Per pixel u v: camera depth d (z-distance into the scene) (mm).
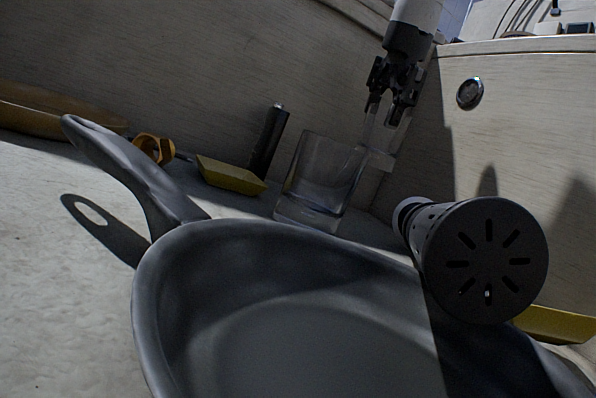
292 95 588
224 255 158
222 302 145
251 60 542
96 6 420
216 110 547
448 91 598
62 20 405
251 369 116
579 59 363
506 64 483
